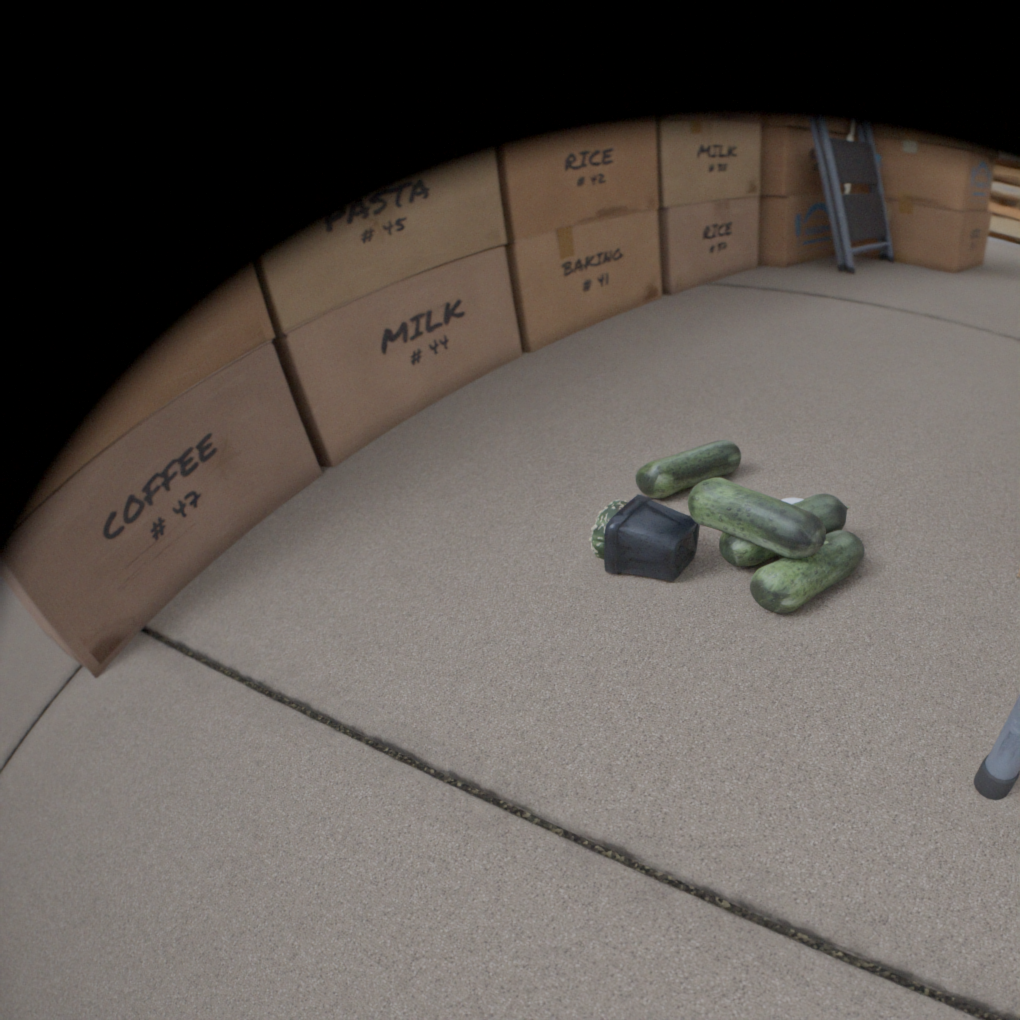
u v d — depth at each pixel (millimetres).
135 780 585
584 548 727
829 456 835
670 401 932
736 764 582
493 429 906
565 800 565
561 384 992
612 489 791
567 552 724
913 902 523
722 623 663
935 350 1113
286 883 527
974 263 1759
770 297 1307
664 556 655
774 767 580
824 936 512
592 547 675
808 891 527
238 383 617
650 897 524
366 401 857
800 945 507
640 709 610
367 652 656
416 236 665
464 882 529
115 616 661
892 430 886
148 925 502
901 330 1180
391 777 578
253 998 476
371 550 750
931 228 1503
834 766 581
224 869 532
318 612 695
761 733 597
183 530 698
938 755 588
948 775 578
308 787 574
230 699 634
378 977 490
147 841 547
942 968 498
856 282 1448
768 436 863
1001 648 654
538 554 725
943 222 1460
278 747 598
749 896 525
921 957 502
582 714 608
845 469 817
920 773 579
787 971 497
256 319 561
